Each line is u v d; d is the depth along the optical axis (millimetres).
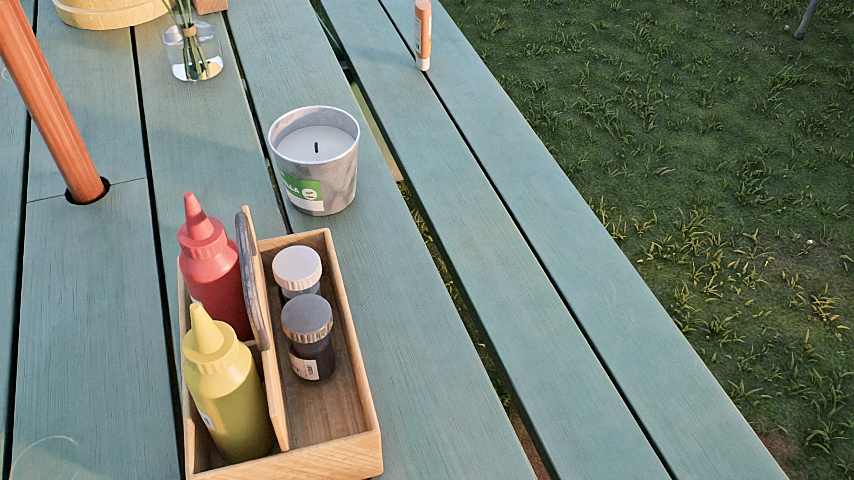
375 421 543
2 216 800
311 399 633
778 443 1426
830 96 2259
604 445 922
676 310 1639
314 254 637
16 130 909
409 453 604
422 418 627
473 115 1413
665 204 1908
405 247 771
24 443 609
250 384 520
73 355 671
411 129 1381
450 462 599
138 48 1045
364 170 858
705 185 1962
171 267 749
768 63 2389
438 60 1551
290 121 792
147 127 916
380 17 1678
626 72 2322
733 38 2499
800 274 1738
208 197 824
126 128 913
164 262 754
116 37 1066
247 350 522
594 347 1033
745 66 2376
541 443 926
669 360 1013
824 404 1477
